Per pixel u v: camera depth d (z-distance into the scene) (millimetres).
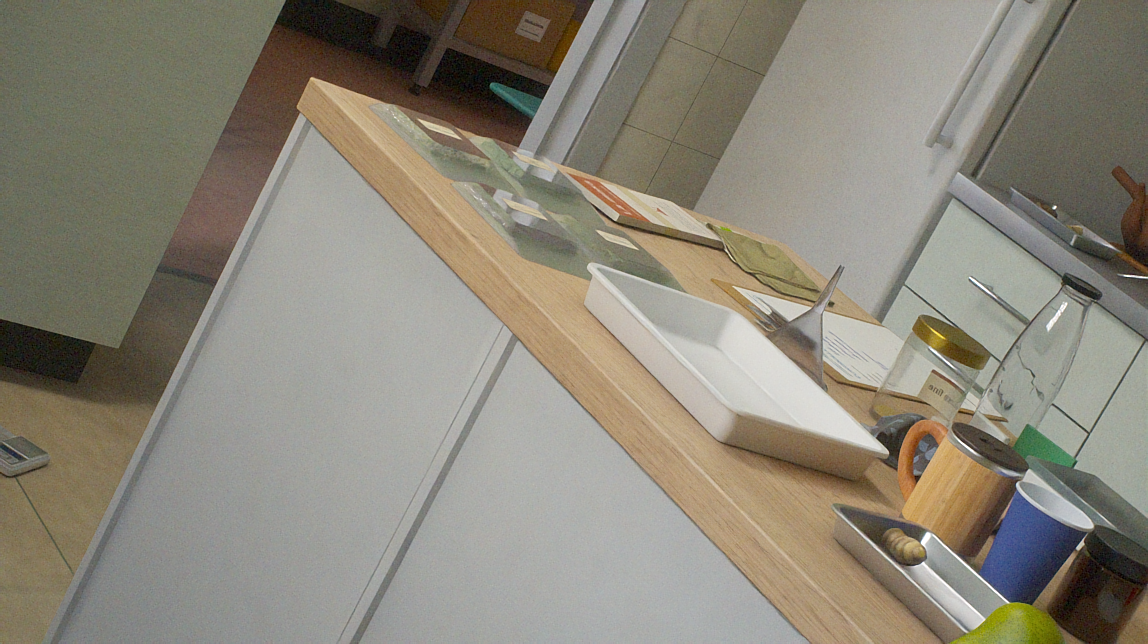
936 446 2501
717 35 5122
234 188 5569
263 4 3837
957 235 4554
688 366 2286
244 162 5805
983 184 4574
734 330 2556
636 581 2199
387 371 2558
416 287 2552
